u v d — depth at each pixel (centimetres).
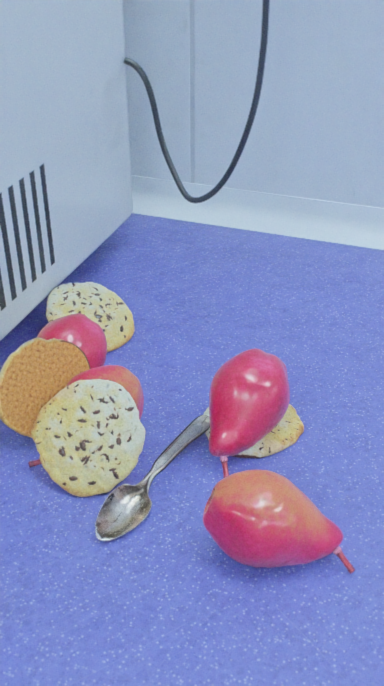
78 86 73.2
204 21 89.2
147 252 92.5
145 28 92.0
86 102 75.3
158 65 93.8
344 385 69.9
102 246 93.9
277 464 61.1
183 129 97.1
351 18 83.7
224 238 95.7
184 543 54.3
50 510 57.0
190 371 71.8
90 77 75.1
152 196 103.4
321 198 95.6
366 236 95.1
